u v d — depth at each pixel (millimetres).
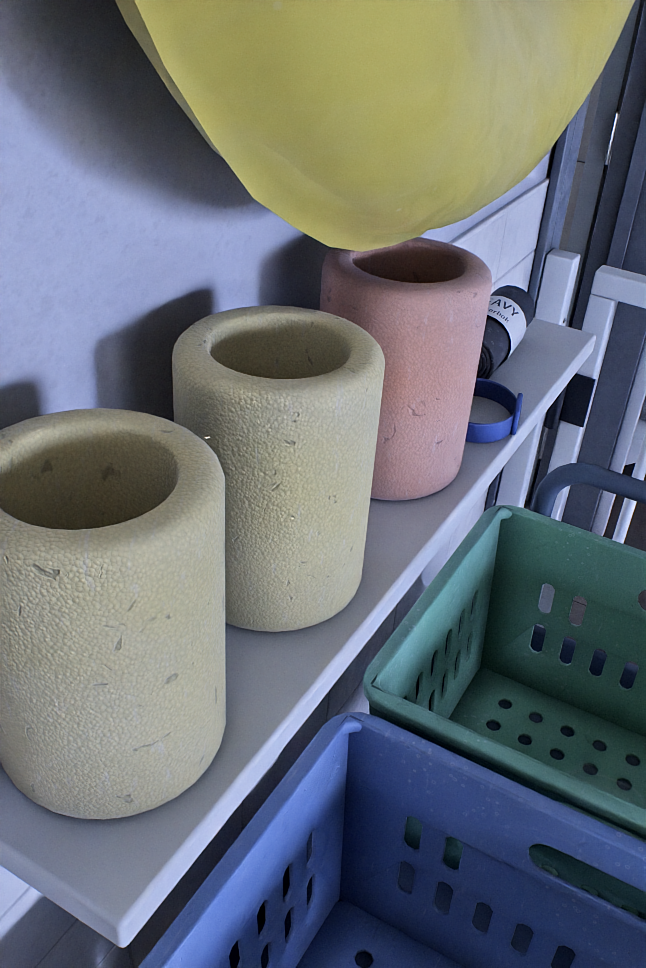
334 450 397
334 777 649
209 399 383
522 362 732
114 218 398
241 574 429
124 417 350
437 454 541
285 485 398
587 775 852
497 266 920
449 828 638
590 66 462
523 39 387
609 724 907
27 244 358
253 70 267
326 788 640
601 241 2049
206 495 311
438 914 681
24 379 382
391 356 497
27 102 334
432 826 646
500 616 928
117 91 373
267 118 288
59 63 341
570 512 2432
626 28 1893
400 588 497
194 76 269
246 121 291
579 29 441
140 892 333
